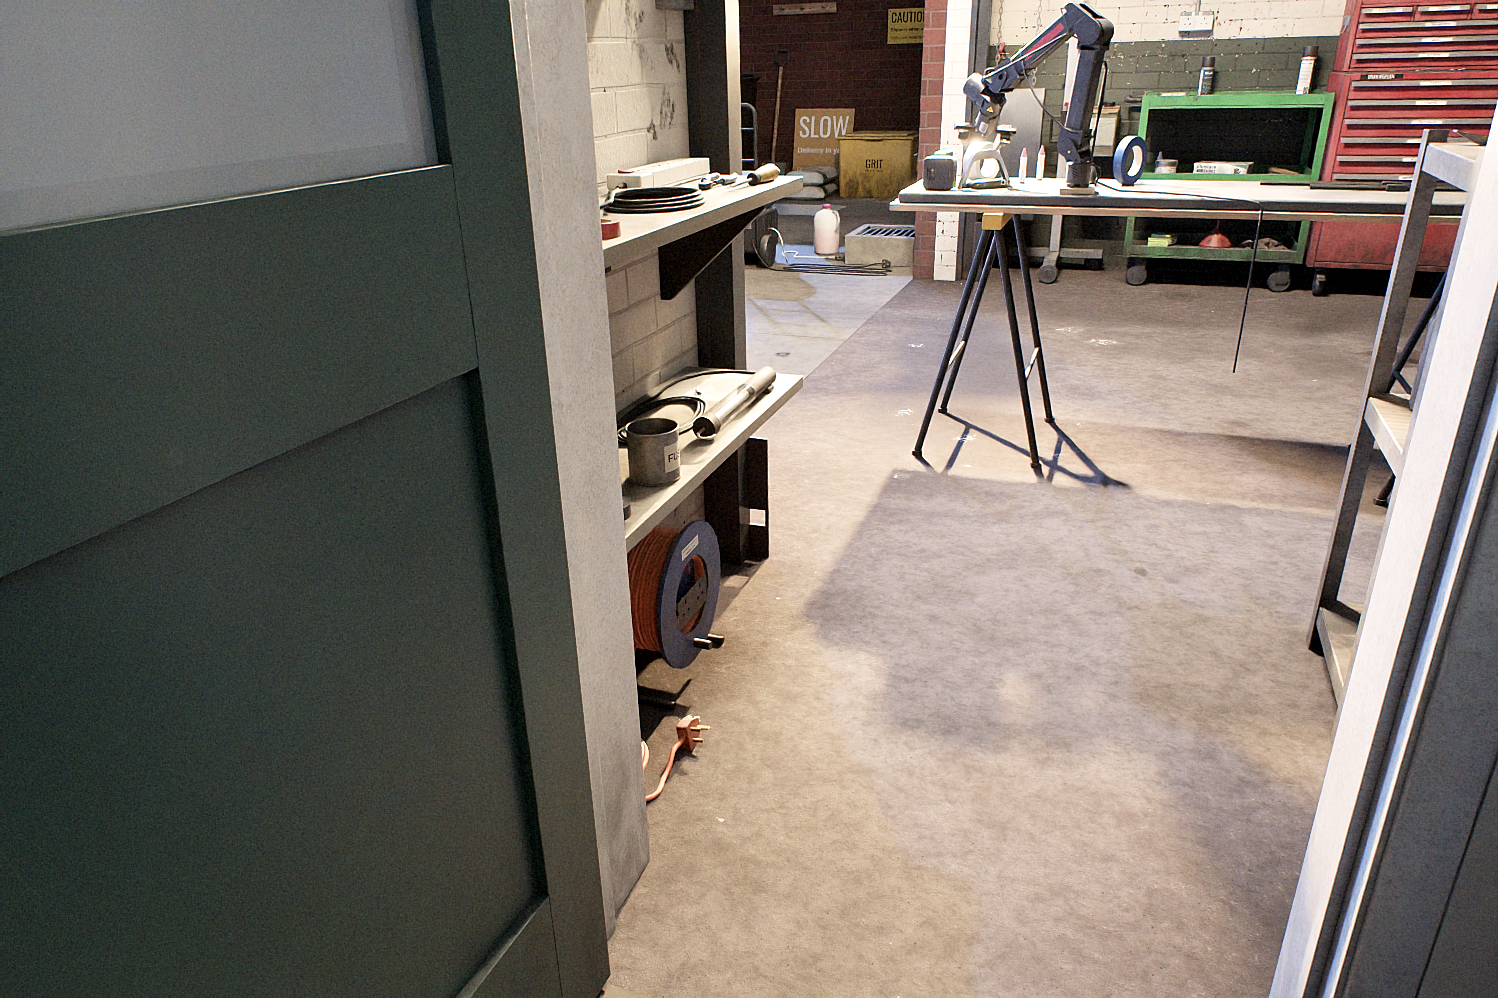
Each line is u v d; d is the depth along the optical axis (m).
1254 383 3.555
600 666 1.275
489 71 0.846
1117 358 3.884
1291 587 2.217
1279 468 2.839
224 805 0.711
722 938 1.371
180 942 0.692
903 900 1.425
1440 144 1.598
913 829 1.555
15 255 0.521
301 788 0.777
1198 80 4.995
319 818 0.800
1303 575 2.265
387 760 0.866
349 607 0.799
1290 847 1.500
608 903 1.357
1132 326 4.324
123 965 0.653
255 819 0.739
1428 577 0.820
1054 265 5.140
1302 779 1.638
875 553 2.418
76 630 0.593
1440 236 4.455
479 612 0.961
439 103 0.803
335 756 0.807
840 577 2.311
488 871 1.036
